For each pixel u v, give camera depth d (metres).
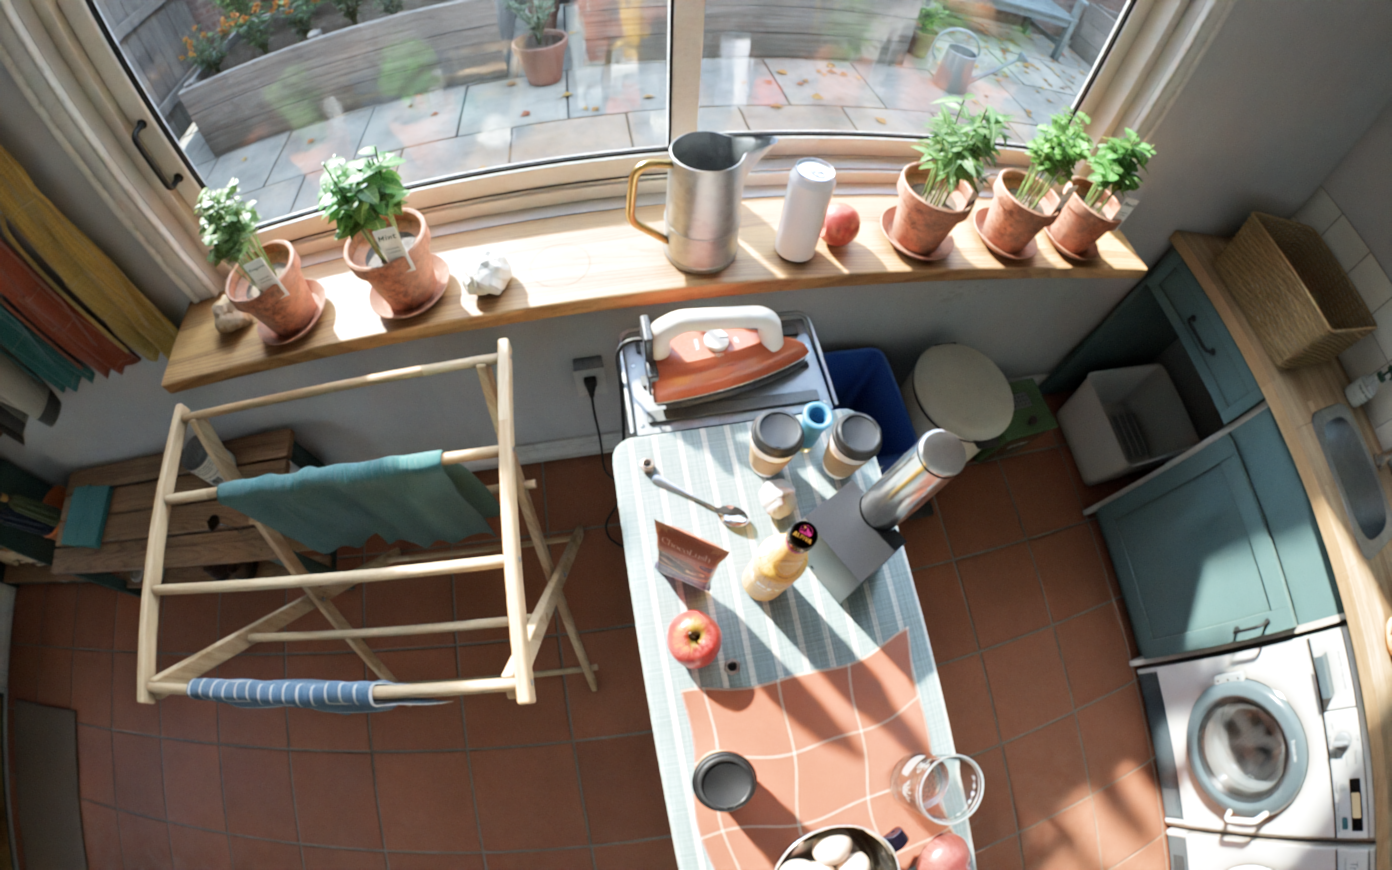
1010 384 1.617
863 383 1.479
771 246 0.846
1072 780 1.264
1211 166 0.858
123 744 1.134
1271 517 0.905
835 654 0.642
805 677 0.627
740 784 0.481
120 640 1.298
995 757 1.316
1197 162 0.850
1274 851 0.692
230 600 1.423
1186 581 1.189
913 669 0.632
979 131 0.627
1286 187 0.899
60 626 1.269
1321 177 0.842
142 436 1.113
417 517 0.822
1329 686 0.662
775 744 0.591
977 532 1.631
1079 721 1.349
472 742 1.315
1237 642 0.992
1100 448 1.601
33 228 0.459
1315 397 0.861
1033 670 1.430
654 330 0.702
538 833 1.214
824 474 0.749
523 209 0.874
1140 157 0.695
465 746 1.308
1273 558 0.883
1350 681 0.614
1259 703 0.861
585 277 0.805
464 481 0.800
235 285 0.663
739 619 0.659
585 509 1.631
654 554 0.693
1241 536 0.995
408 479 0.701
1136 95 0.733
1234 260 0.953
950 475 0.458
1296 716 0.746
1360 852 0.425
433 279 0.765
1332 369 0.917
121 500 1.096
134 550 1.039
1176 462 1.232
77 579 1.281
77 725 1.117
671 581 0.678
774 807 0.557
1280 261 0.809
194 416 0.701
